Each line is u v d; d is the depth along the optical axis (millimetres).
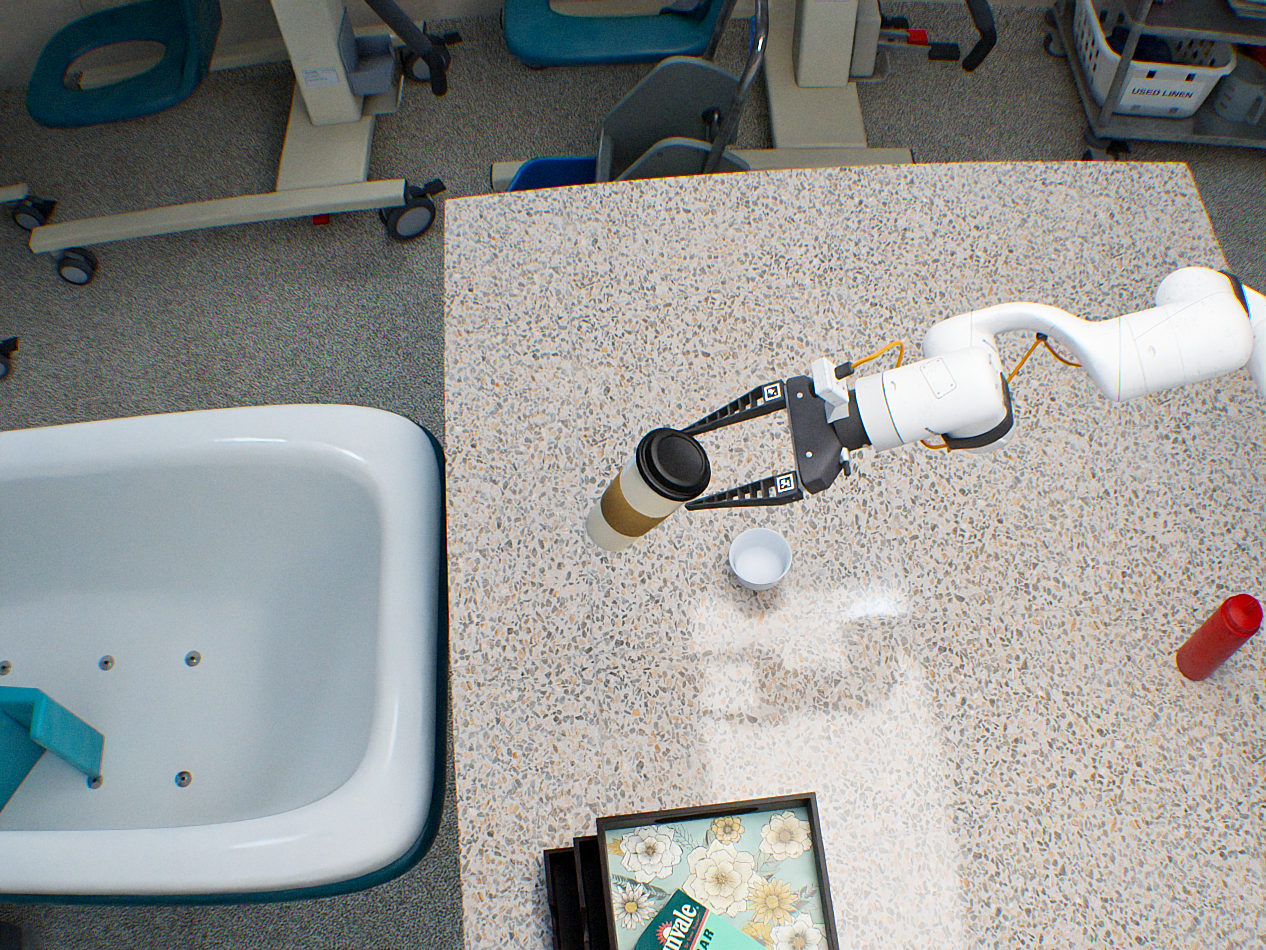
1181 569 1634
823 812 1517
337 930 2298
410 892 2326
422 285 2829
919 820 1513
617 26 2524
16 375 2762
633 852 1388
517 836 1506
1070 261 1820
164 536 2090
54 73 2533
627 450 1696
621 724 1557
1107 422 1716
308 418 1911
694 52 2502
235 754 2133
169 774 2129
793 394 1254
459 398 1728
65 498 1964
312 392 2725
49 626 2230
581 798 1524
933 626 1604
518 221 1843
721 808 1366
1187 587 1624
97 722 2163
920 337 1765
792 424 1245
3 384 2754
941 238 1832
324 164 2734
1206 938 1454
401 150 2989
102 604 2232
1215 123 2837
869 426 1196
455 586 1625
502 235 1834
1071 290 1800
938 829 1508
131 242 2902
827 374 1151
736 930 1317
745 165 2116
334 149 2751
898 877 1488
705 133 2312
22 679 2193
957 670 1582
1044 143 3002
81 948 2274
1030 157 2982
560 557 1639
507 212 1850
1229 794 1520
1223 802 1517
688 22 2525
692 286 1796
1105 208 1862
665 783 1530
